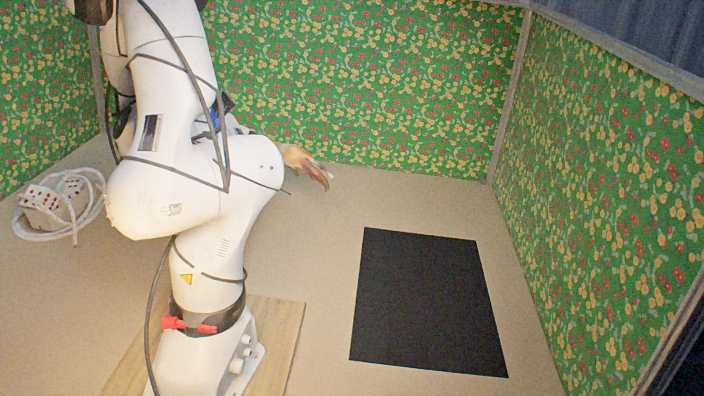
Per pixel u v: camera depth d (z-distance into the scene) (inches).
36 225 38.46
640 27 52.24
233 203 23.83
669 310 20.80
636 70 26.68
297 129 56.28
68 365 27.24
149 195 20.71
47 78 46.37
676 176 21.78
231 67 53.65
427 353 31.96
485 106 53.40
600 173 29.71
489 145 55.35
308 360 30.33
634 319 23.49
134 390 25.94
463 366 31.15
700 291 18.05
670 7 51.08
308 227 44.61
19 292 31.97
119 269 35.81
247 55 52.93
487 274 40.86
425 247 43.70
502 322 35.47
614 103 28.95
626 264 25.11
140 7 22.11
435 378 30.03
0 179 41.38
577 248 31.50
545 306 35.37
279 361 29.39
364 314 34.88
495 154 54.93
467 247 44.37
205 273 24.44
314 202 48.87
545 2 51.74
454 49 50.99
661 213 22.59
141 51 22.15
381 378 29.63
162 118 21.88
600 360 26.12
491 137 54.91
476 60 51.30
